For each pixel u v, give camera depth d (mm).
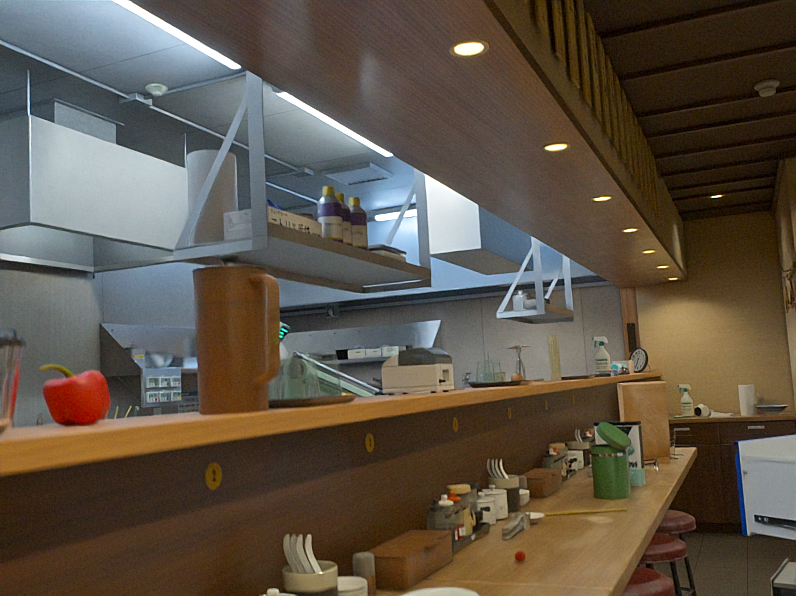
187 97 3834
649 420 3300
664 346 6550
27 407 4153
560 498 2542
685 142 4256
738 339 6329
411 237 6705
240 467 1333
